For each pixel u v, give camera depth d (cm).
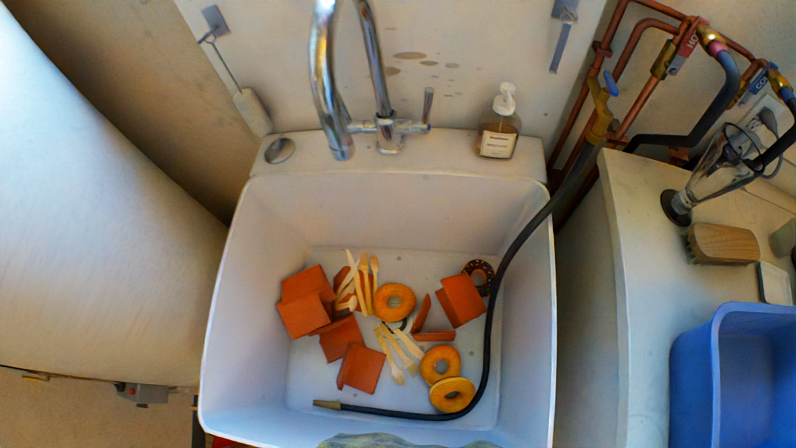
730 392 36.6
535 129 54.4
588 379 56.5
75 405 55.6
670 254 42.4
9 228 14.8
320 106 23.9
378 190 59.5
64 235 24.2
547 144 58.0
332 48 20.6
